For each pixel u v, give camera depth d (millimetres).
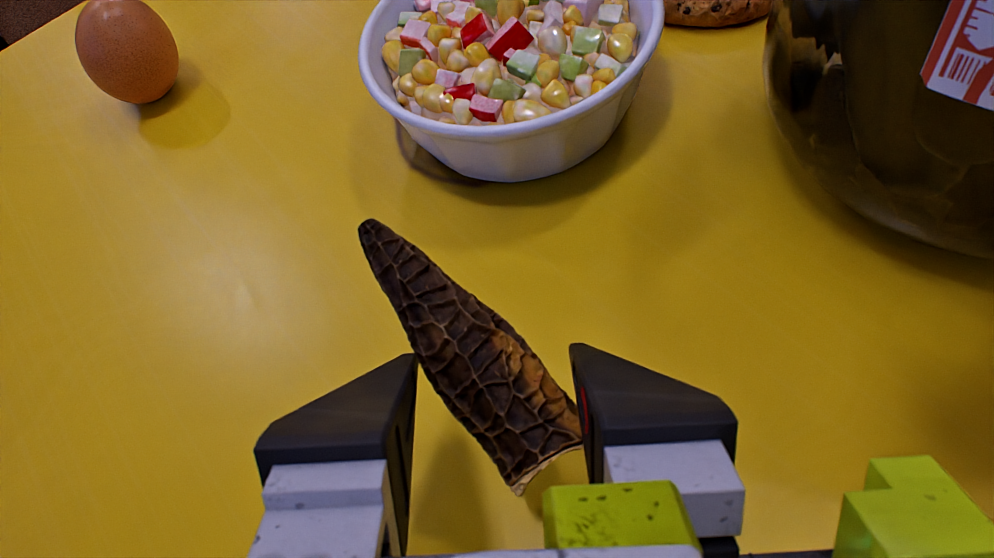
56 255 308
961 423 199
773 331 225
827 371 214
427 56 271
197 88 356
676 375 223
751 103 280
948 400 203
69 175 337
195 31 386
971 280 222
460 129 239
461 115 252
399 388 163
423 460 223
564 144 253
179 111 349
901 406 204
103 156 340
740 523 124
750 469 203
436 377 179
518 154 256
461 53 260
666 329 233
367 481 130
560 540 106
